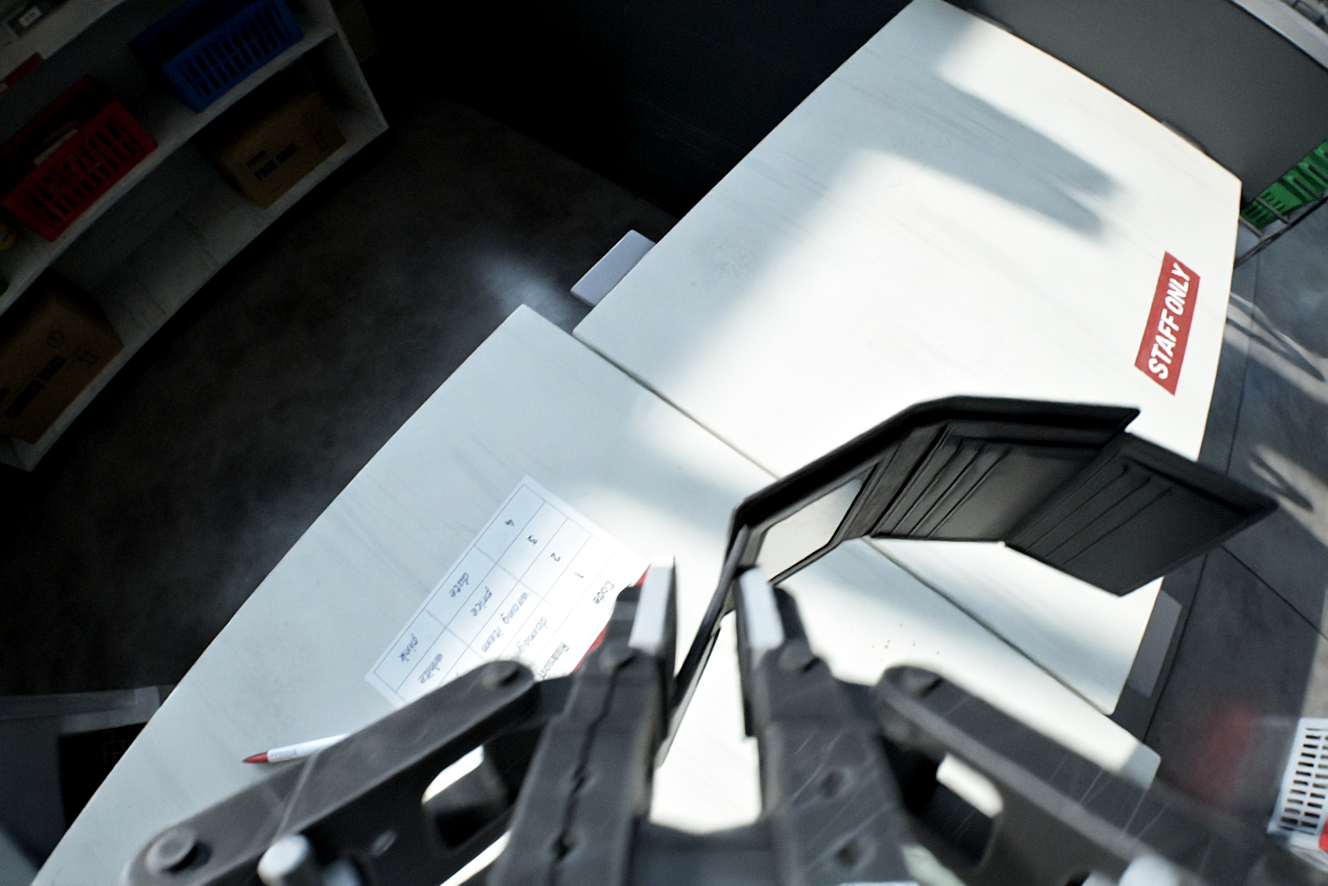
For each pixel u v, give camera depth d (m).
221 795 0.348
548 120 1.650
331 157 1.660
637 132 1.451
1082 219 0.559
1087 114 0.634
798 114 0.601
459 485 0.440
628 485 0.442
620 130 1.487
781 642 0.090
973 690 0.071
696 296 0.506
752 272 0.517
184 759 0.355
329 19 1.322
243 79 1.262
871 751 0.056
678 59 1.158
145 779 0.347
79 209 1.091
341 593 0.407
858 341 0.492
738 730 0.377
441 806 0.076
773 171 0.566
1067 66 0.676
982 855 0.062
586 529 0.427
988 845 0.058
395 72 1.951
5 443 1.251
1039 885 0.051
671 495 0.439
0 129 0.997
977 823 0.067
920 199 0.558
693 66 1.150
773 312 0.501
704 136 1.313
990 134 0.604
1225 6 0.474
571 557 0.420
